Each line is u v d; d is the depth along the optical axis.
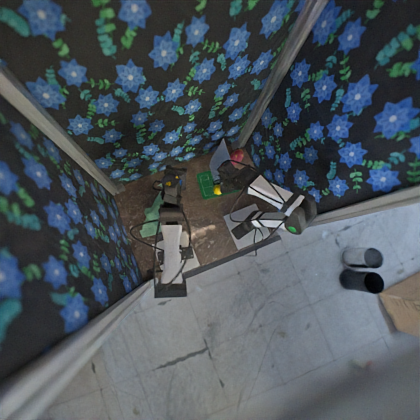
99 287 0.465
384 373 0.053
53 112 0.470
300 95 0.586
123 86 0.479
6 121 0.343
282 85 0.636
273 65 0.594
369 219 1.703
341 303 1.584
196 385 1.507
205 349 1.553
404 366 0.052
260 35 0.478
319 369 1.500
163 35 0.398
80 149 0.622
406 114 0.368
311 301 1.595
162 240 0.965
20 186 0.319
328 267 1.640
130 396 1.503
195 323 1.591
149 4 0.337
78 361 0.247
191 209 0.989
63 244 0.384
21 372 0.199
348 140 0.501
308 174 0.685
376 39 0.365
